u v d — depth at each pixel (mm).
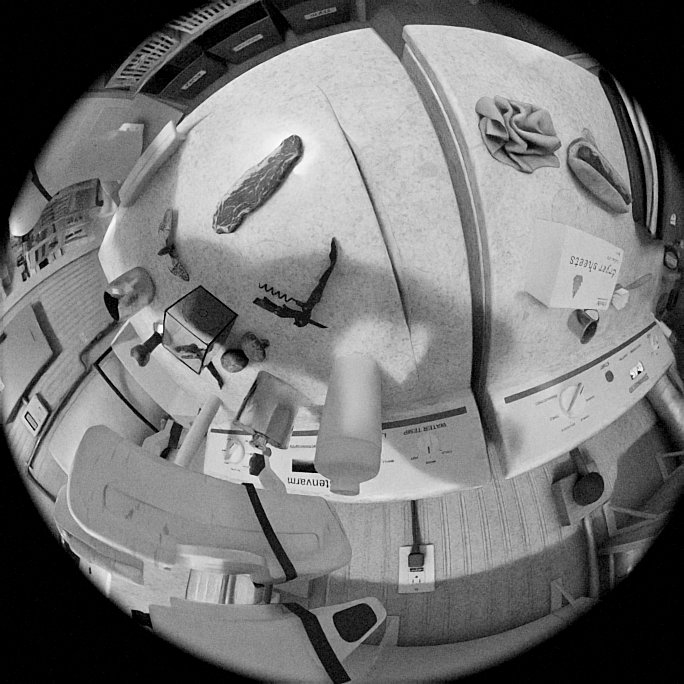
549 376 277
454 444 282
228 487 98
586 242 121
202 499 76
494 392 311
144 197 155
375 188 180
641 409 153
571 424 211
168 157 127
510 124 92
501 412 287
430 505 322
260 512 93
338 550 91
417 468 281
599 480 126
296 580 67
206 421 345
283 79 92
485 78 71
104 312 696
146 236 192
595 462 169
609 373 202
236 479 355
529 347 274
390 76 95
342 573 229
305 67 86
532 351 278
